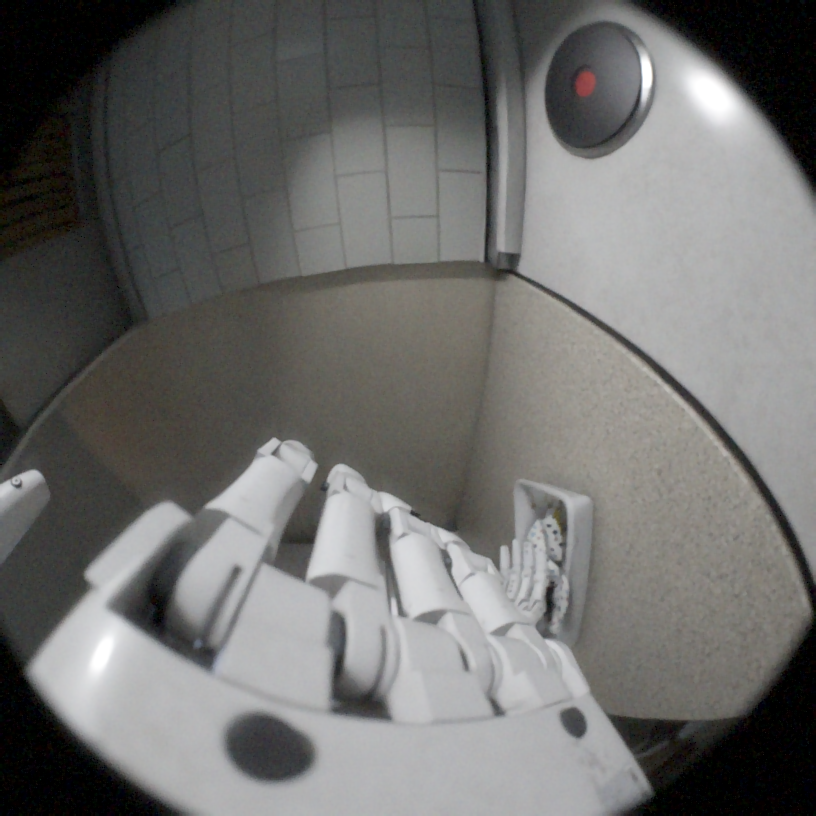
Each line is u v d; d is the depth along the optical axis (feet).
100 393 1.465
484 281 1.387
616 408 0.639
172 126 0.512
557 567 0.884
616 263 0.523
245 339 1.456
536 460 1.173
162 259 0.992
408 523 0.229
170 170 0.684
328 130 0.773
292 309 1.385
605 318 0.626
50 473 1.218
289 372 1.650
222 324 1.365
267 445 0.195
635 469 0.561
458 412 2.028
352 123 0.764
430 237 1.184
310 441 2.079
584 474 0.808
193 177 0.761
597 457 0.737
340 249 1.182
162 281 1.072
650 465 0.505
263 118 0.660
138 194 0.691
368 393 1.828
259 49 0.356
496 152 0.818
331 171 0.916
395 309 1.462
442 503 2.941
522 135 0.661
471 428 2.161
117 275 0.935
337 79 0.586
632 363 0.555
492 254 1.174
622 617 0.496
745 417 0.224
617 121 0.266
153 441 1.912
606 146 0.356
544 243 0.836
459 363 1.741
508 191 0.838
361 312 1.452
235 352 1.500
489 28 0.318
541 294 0.962
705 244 0.239
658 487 0.470
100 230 0.691
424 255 1.245
